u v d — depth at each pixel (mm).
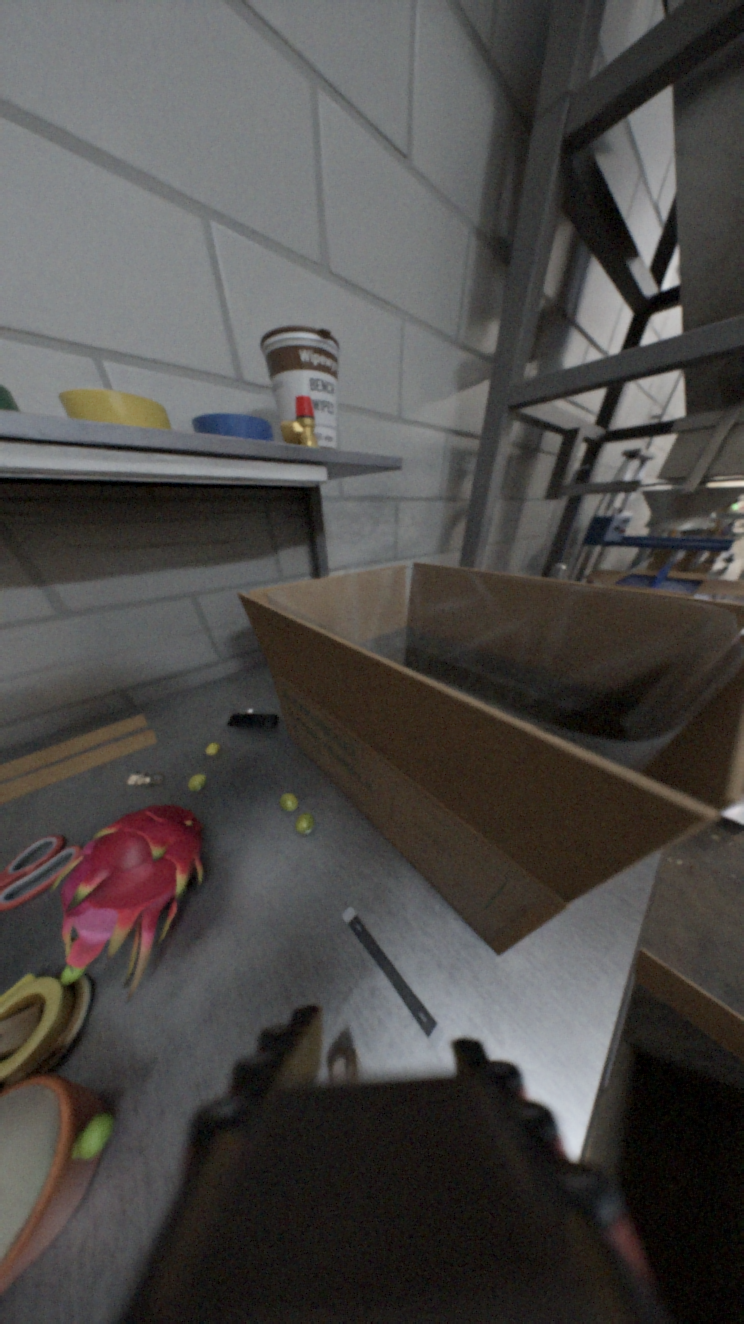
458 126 545
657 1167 497
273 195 439
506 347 691
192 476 325
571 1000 234
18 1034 212
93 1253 158
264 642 369
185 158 377
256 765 461
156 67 338
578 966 251
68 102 316
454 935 271
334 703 286
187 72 352
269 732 530
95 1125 164
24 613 467
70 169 333
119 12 312
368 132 474
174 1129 189
